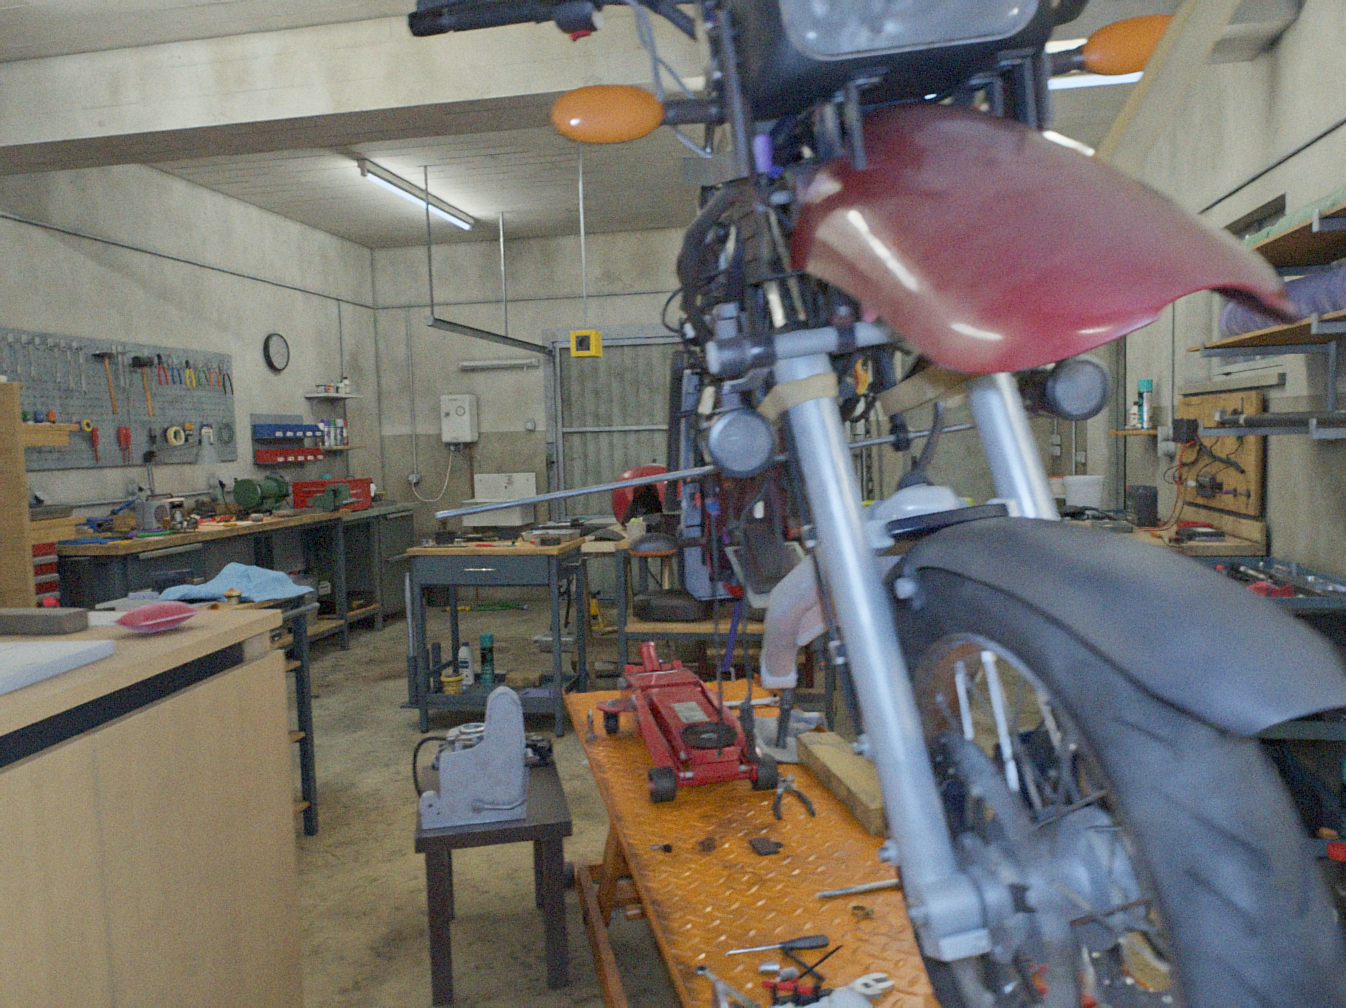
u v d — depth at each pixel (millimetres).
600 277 7638
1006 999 1056
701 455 2252
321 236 7236
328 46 3703
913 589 945
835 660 1033
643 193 6415
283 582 3202
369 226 7156
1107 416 6020
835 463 1029
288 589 3184
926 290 687
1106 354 5994
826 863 1734
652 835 1877
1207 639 611
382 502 6948
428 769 2678
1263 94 3368
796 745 2279
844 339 1015
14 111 3973
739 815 1963
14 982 980
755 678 3032
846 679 1029
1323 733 2560
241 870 1397
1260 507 3429
